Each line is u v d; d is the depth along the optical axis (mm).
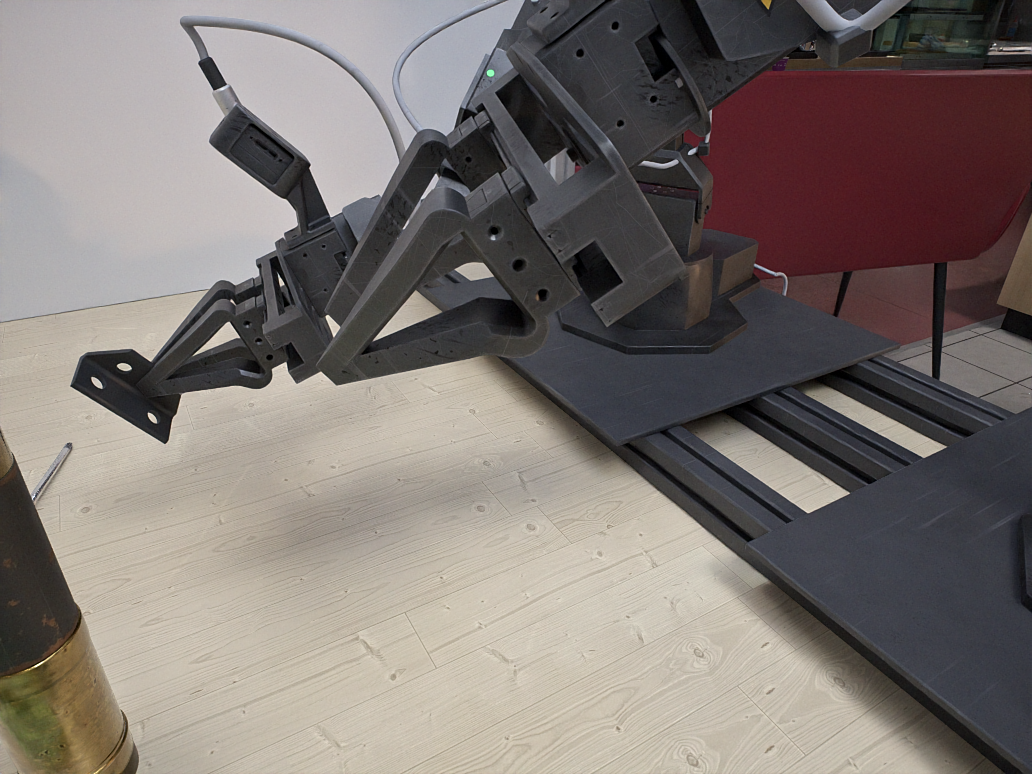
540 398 702
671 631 444
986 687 358
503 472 590
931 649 378
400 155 354
